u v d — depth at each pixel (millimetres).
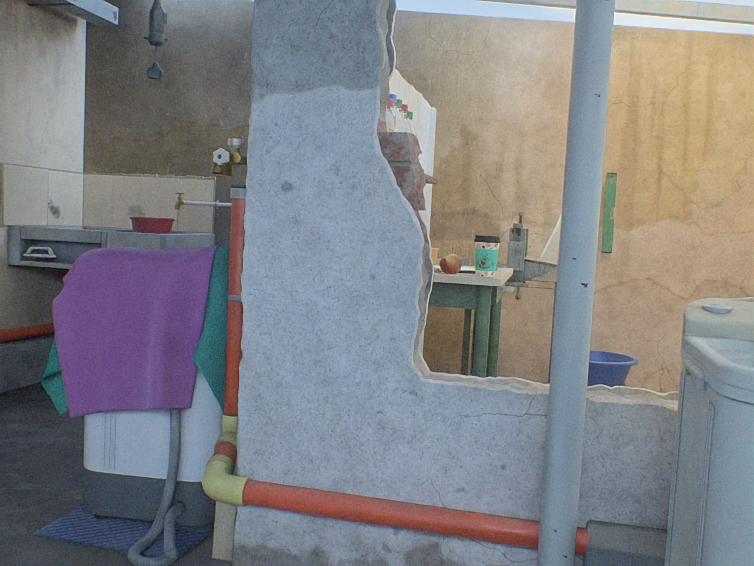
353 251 1860
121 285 2189
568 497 1613
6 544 2163
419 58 4074
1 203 3894
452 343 4136
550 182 3968
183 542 2223
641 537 1699
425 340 4167
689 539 1301
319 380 1901
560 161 3950
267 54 1875
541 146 3966
